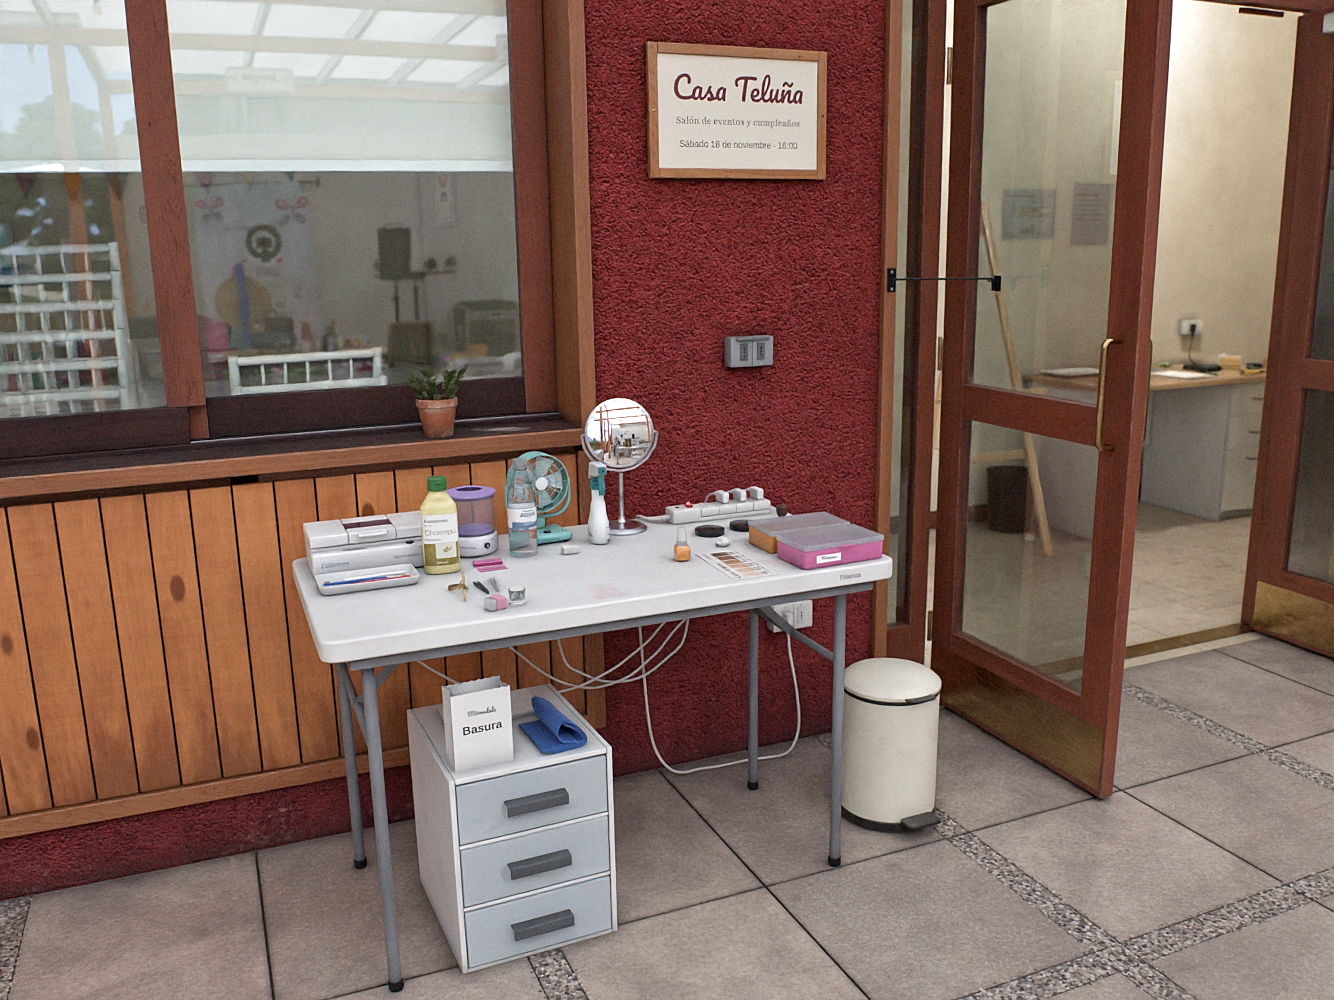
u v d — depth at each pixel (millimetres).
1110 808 2806
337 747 2697
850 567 2322
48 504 2341
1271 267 6165
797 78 2814
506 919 2225
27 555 2344
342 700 2502
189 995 2152
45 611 2380
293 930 2362
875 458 3154
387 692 2719
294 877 2565
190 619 2503
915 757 2682
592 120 2645
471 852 2163
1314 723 3260
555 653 2874
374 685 2021
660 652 3010
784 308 2946
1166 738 3192
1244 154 5919
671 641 3016
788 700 3206
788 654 3174
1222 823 2716
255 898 2483
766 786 2967
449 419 2652
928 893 2459
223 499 2479
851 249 2989
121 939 2333
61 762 2454
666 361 2845
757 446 2998
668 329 2829
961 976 2174
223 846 2650
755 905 2429
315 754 2679
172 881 2553
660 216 2760
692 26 2693
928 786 2730
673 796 2922
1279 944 2238
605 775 2256
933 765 2736
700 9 2692
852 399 3085
